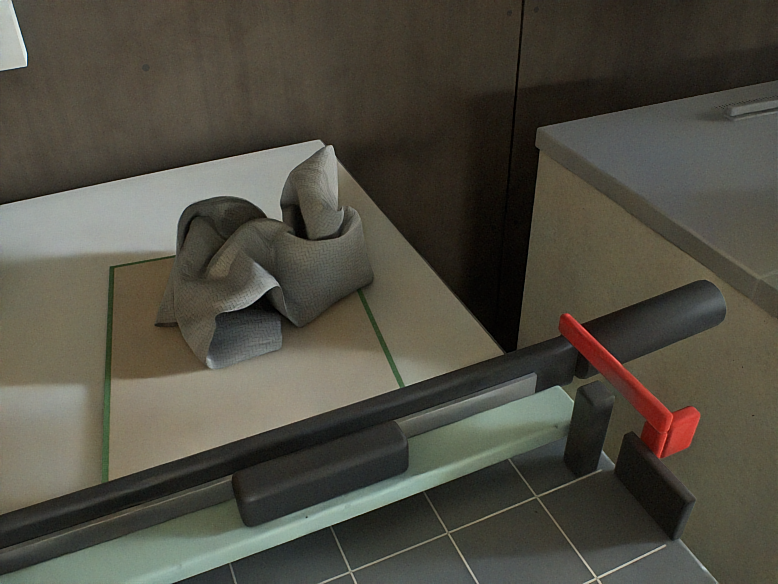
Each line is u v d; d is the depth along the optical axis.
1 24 0.603
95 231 0.660
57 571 0.289
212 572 0.318
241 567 0.320
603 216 0.654
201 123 0.770
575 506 0.344
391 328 0.536
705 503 0.618
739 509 0.579
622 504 0.344
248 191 0.717
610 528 0.333
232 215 0.576
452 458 0.336
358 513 0.323
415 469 0.331
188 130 0.768
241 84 0.764
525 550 0.325
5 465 0.433
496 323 1.153
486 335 0.527
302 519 0.310
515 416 0.357
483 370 0.367
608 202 0.641
